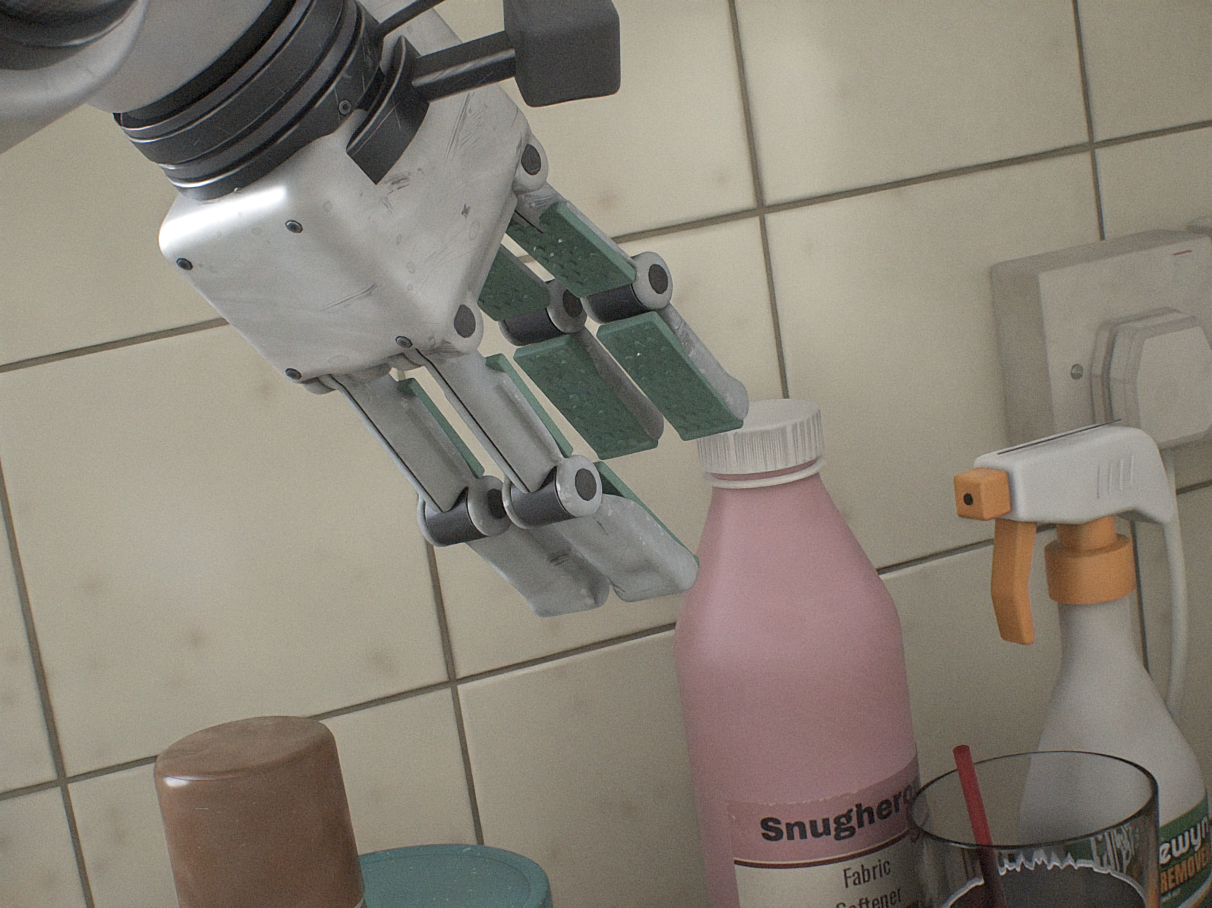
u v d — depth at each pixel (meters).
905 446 1.028
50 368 0.897
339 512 0.944
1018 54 1.021
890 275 1.014
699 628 0.879
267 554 0.936
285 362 0.628
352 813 0.964
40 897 0.923
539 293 0.691
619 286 0.679
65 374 0.899
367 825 0.967
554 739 0.990
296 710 0.950
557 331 0.700
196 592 0.929
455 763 0.977
